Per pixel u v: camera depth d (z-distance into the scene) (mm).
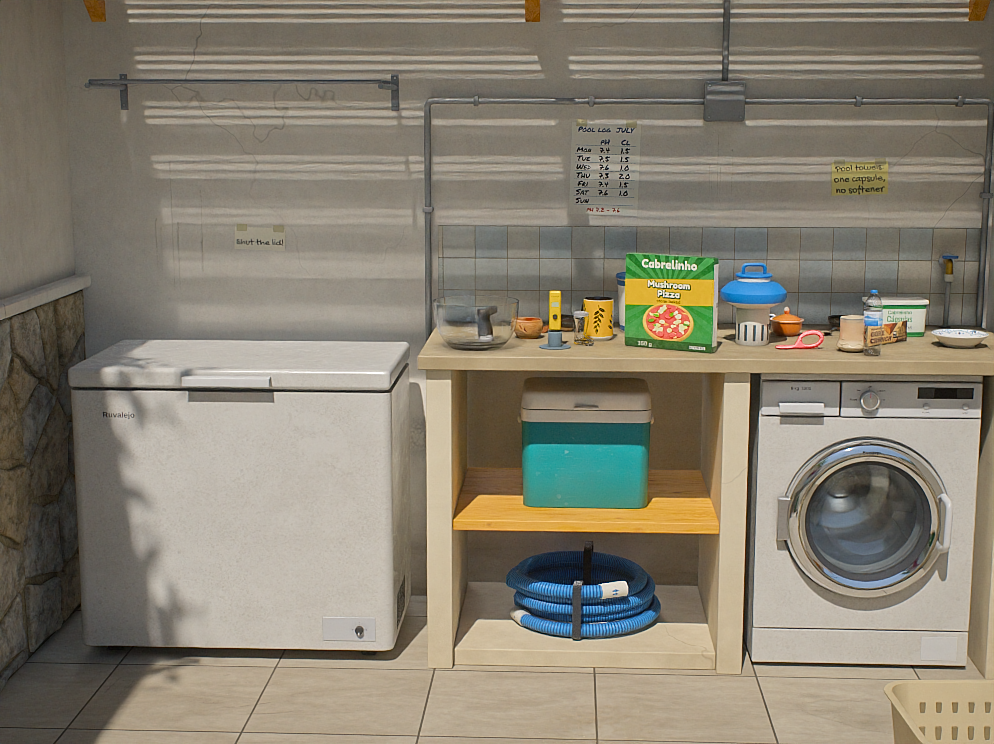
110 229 4737
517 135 4625
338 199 4685
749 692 4093
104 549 4269
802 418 4146
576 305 4697
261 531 4238
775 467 4173
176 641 4306
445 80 4607
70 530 4637
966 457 4143
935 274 4627
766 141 4592
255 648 4417
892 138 4572
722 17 4535
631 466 4290
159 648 4417
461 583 4588
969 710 3509
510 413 4776
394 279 4720
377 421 4167
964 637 4233
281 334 4768
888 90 4548
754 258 4645
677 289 4145
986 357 4067
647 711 3963
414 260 4707
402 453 4467
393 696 4060
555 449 4292
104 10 4612
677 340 4168
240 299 4755
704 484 4598
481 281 4699
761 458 4171
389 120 4636
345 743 3762
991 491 4140
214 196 4703
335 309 4746
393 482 4245
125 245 4743
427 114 4596
